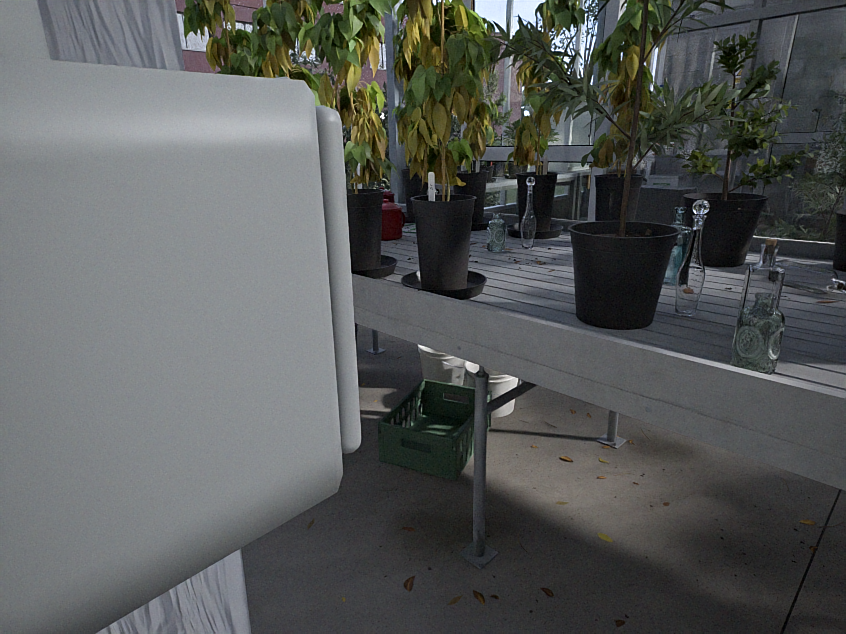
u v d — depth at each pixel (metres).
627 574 1.462
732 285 1.365
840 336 1.027
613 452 2.010
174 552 0.083
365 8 1.358
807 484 1.822
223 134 0.075
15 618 0.070
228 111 0.075
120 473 0.075
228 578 0.189
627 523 1.648
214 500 0.086
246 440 0.088
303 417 0.096
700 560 1.507
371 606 1.376
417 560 1.518
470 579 1.451
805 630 1.305
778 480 1.843
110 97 0.065
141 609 0.221
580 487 1.815
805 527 1.630
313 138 0.086
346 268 0.100
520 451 2.025
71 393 0.069
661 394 0.860
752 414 0.774
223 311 0.081
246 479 0.090
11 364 0.064
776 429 0.758
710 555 1.525
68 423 0.069
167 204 0.072
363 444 2.093
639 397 0.888
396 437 1.895
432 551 1.550
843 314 1.138
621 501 1.745
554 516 1.681
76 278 0.066
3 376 0.063
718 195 1.645
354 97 1.488
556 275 1.502
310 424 0.097
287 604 1.389
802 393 0.725
